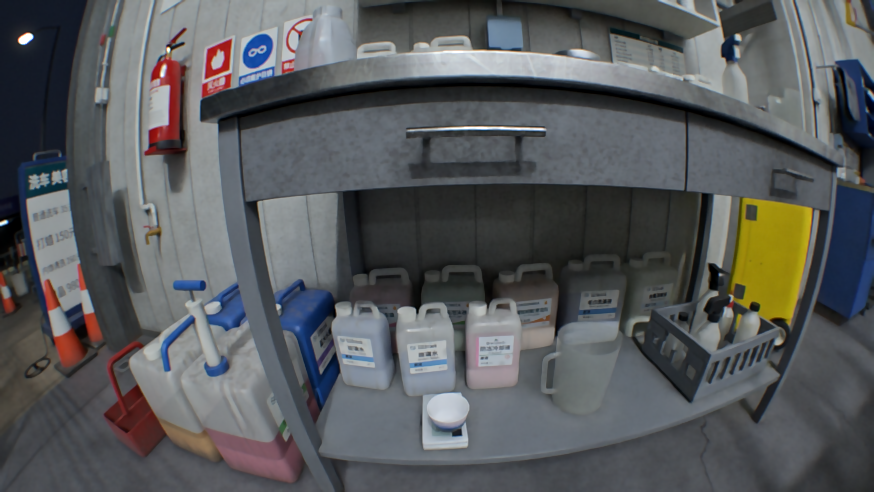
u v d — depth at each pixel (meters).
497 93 0.330
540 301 0.824
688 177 0.355
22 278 1.215
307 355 0.800
